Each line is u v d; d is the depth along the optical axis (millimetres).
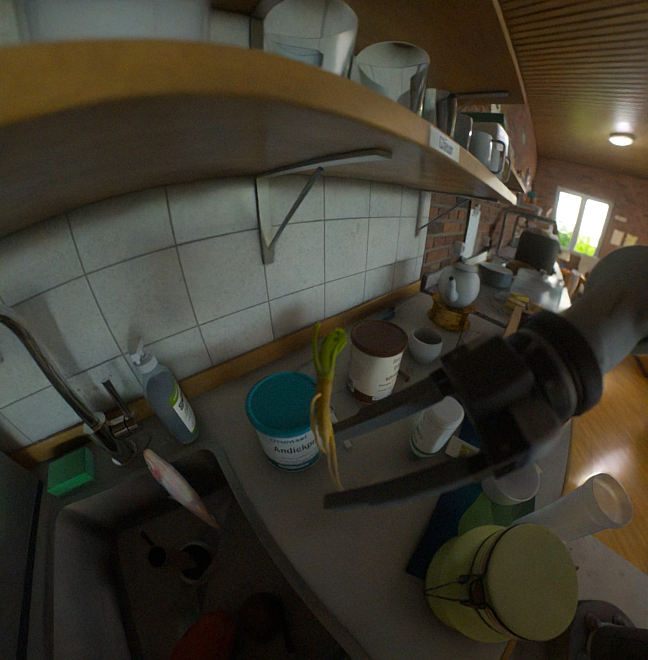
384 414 149
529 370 72
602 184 1847
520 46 588
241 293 409
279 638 156
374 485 114
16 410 181
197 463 327
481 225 1164
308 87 67
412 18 148
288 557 191
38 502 154
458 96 361
